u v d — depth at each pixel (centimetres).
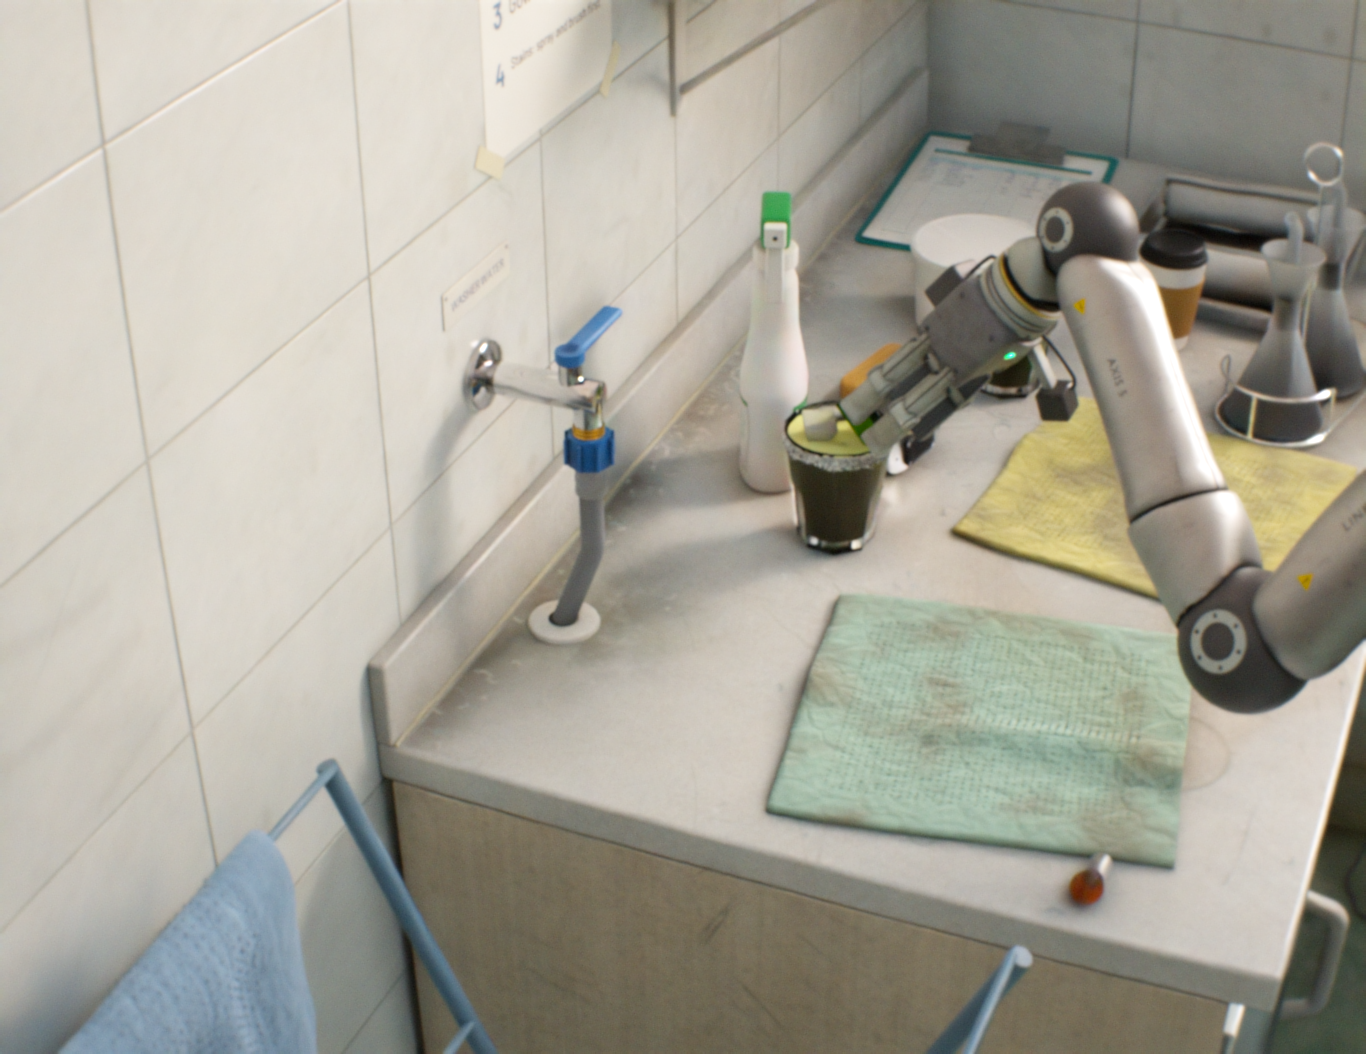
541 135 157.2
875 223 224.2
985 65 246.7
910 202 229.0
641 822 145.4
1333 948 193.4
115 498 116.0
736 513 177.5
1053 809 144.5
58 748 115.3
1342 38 227.2
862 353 200.9
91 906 121.3
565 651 161.4
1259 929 134.5
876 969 143.7
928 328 155.9
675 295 189.2
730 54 175.4
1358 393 194.4
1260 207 219.4
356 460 141.3
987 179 234.4
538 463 169.1
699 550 172.9
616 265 175.4
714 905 146.7
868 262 217.5
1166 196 223.2
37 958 116.8
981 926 138.0
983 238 202.8
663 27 174.0
